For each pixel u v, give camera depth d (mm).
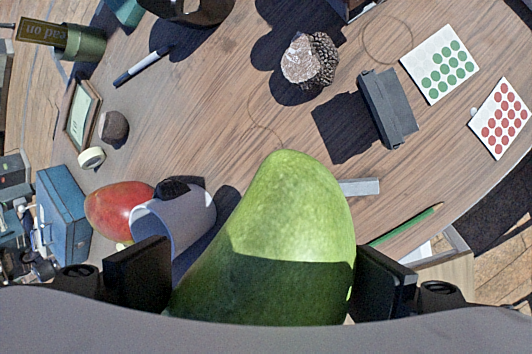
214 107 299
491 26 156
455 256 358
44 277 529
